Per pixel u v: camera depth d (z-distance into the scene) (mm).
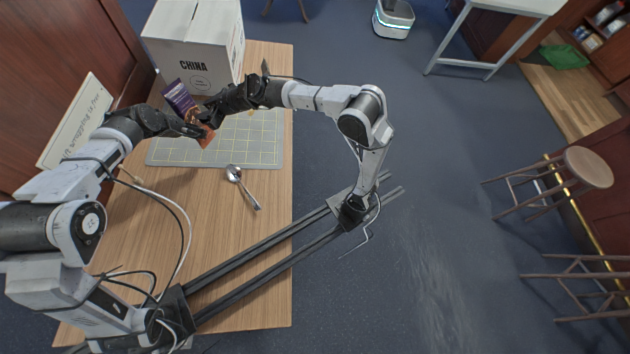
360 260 1616
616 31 3180
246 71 1028
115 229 661
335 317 1433
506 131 2487
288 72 1069
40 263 273
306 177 1844
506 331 1558
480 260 1761
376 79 2532
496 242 1854
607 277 1333
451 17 3464
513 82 2939
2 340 1153
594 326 1671
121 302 383
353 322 1436
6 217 261
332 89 445
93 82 651
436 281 1635
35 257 275
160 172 757
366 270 1592
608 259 1465
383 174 860
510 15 2621
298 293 1460
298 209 1712
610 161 1788
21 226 260
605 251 1798
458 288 1637
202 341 1277
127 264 627
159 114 501
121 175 733
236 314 615
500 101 2713
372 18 2984
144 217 688
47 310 294
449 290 1621
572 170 1441
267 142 873
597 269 1837
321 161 1935
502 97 2755
